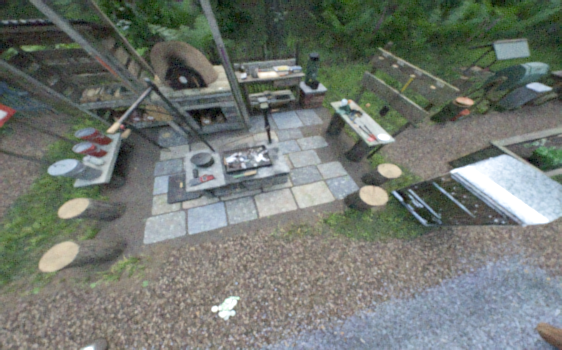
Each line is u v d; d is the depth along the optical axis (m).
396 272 1.619
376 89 1.872
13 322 1.364
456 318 1.425
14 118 1.557
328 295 1.504
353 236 1.801
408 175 2.322
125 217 1.899
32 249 1.688
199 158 1.672
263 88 3.411
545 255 1.732
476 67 2.082
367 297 1.499
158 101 1.956
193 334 1.339
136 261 1.613
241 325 1.375
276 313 1.424
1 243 1.717
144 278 1.558
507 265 1.675
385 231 1.855
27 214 1.903
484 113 3.205
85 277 1.556
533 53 4.768
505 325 1.403
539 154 1.808
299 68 2.483
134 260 1.603
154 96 1.905
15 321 1.366
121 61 1.821
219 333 1.346
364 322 1.408
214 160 1.831
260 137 2.731
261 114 3.109
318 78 3.783
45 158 2.399
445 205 1.530
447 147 2.666
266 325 1.378
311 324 1.386
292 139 2.717
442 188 1.493
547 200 1.103
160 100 1.951
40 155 2.430
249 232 1.823
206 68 1.971
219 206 1.997
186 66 1.798
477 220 1.338
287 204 2.027
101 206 1.694
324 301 1.478
